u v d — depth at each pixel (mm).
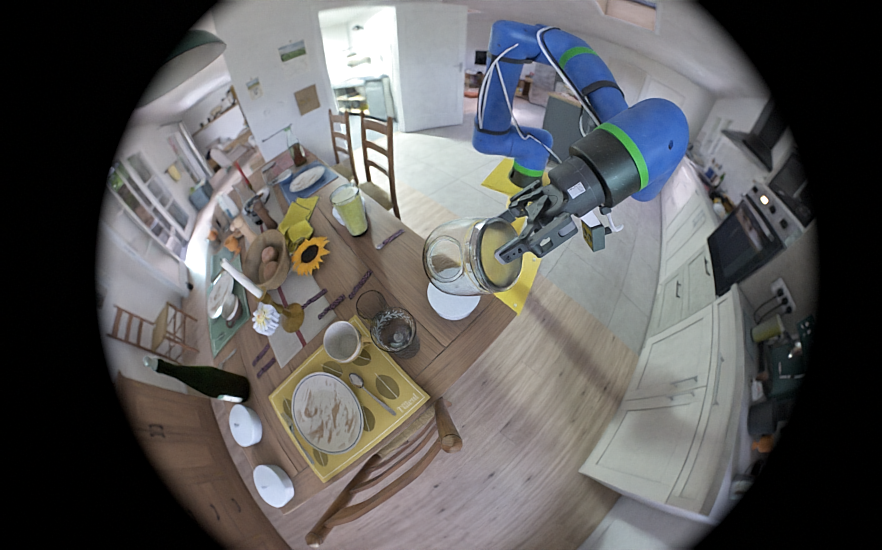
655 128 135
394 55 1673
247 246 622
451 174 2069
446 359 461
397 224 667
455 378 439
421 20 1280
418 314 516
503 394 1058
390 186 1077
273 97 1069
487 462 838
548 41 268
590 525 484
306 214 699
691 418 339
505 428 949
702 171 1474
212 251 610
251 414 293
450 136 2621
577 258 1560
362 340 420
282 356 423
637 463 425
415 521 598
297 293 526
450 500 697
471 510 658
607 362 1123
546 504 645
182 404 410
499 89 444
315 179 823
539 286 1421
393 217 684
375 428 361
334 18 1505
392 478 756
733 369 263
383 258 598
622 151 168
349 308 515
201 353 899
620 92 251
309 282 547
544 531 524
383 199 1178
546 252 233
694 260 887
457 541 520
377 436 351
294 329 463
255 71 714
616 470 492
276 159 1076
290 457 278
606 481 475
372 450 334
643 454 438
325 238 602
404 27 1309
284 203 757
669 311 974
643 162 161
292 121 1438
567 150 2128
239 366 377
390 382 422
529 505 656
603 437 834
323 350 445
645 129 143
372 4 879
